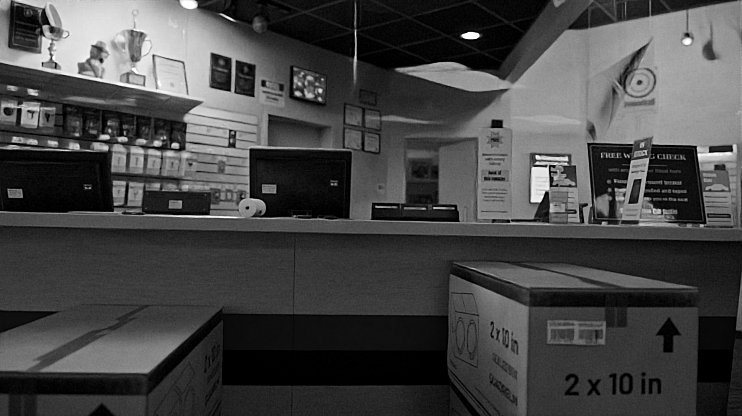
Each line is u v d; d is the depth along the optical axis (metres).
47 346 1.158
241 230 1.630
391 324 1.794
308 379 1.788
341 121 5.890
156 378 1.039
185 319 1.497
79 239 1.686
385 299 1.785
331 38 5.345
